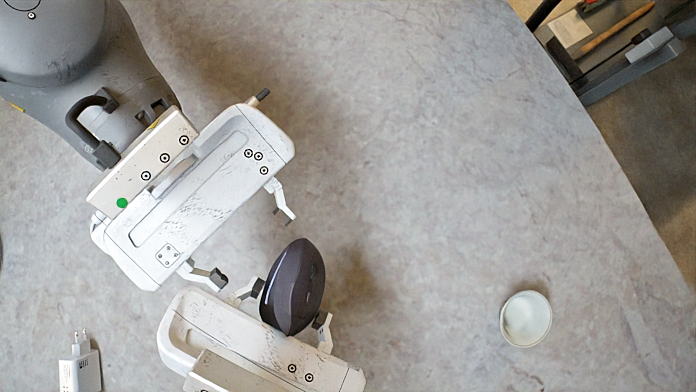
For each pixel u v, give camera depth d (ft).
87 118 0.783
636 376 1.533
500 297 1.625
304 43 1.854
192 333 0.940
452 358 1.581
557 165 1.727
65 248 1.689
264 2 1.903
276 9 1.894
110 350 1.599
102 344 1.604
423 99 1.792
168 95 0.934
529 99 1.788
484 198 1.705
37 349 1.598
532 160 1.733
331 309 1.631
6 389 1.563
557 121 1.766
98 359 1.573
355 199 1.714
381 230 1.689
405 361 1.584
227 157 1.015
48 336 1.610
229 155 1.016
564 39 4.039
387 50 1.840
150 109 0.861
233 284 1.655
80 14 0.669
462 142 1.753
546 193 1.704
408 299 1.633
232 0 1.911
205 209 0.998
